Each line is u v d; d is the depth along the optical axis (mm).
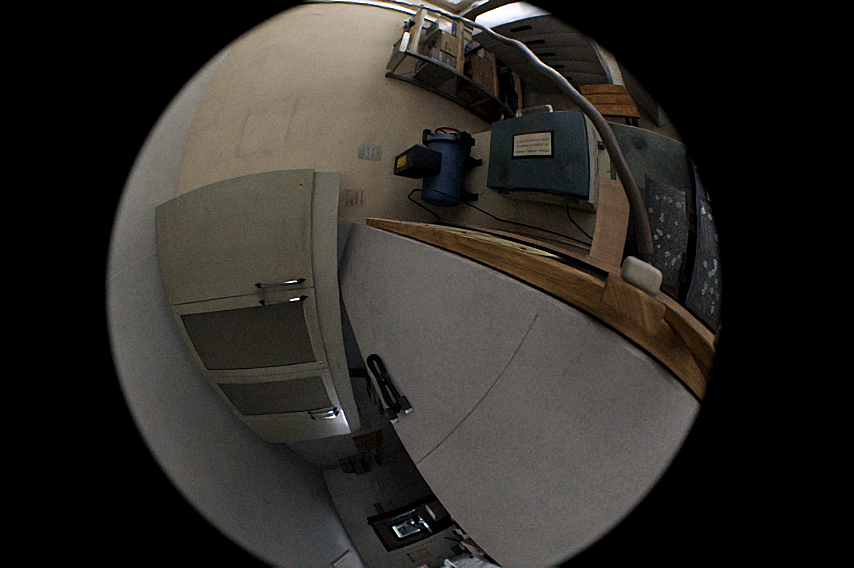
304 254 671
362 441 2165
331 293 832
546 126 297
